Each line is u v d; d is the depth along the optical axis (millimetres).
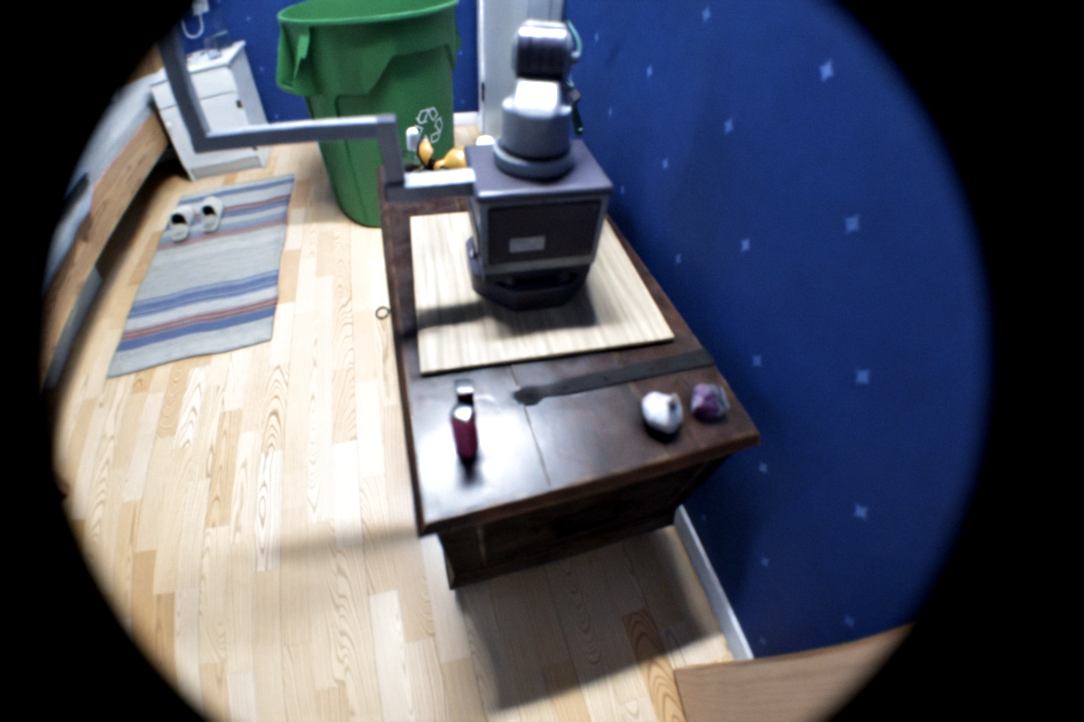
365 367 1275
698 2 594
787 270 565
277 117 2188
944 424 379
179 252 1597
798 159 505
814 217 503
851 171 437
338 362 1283
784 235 558
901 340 420
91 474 995
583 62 1019
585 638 848
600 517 748
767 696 495
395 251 839
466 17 1981
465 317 715
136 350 1267
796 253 544
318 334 1352
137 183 1544
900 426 435
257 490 1017
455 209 942
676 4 643
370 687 771
